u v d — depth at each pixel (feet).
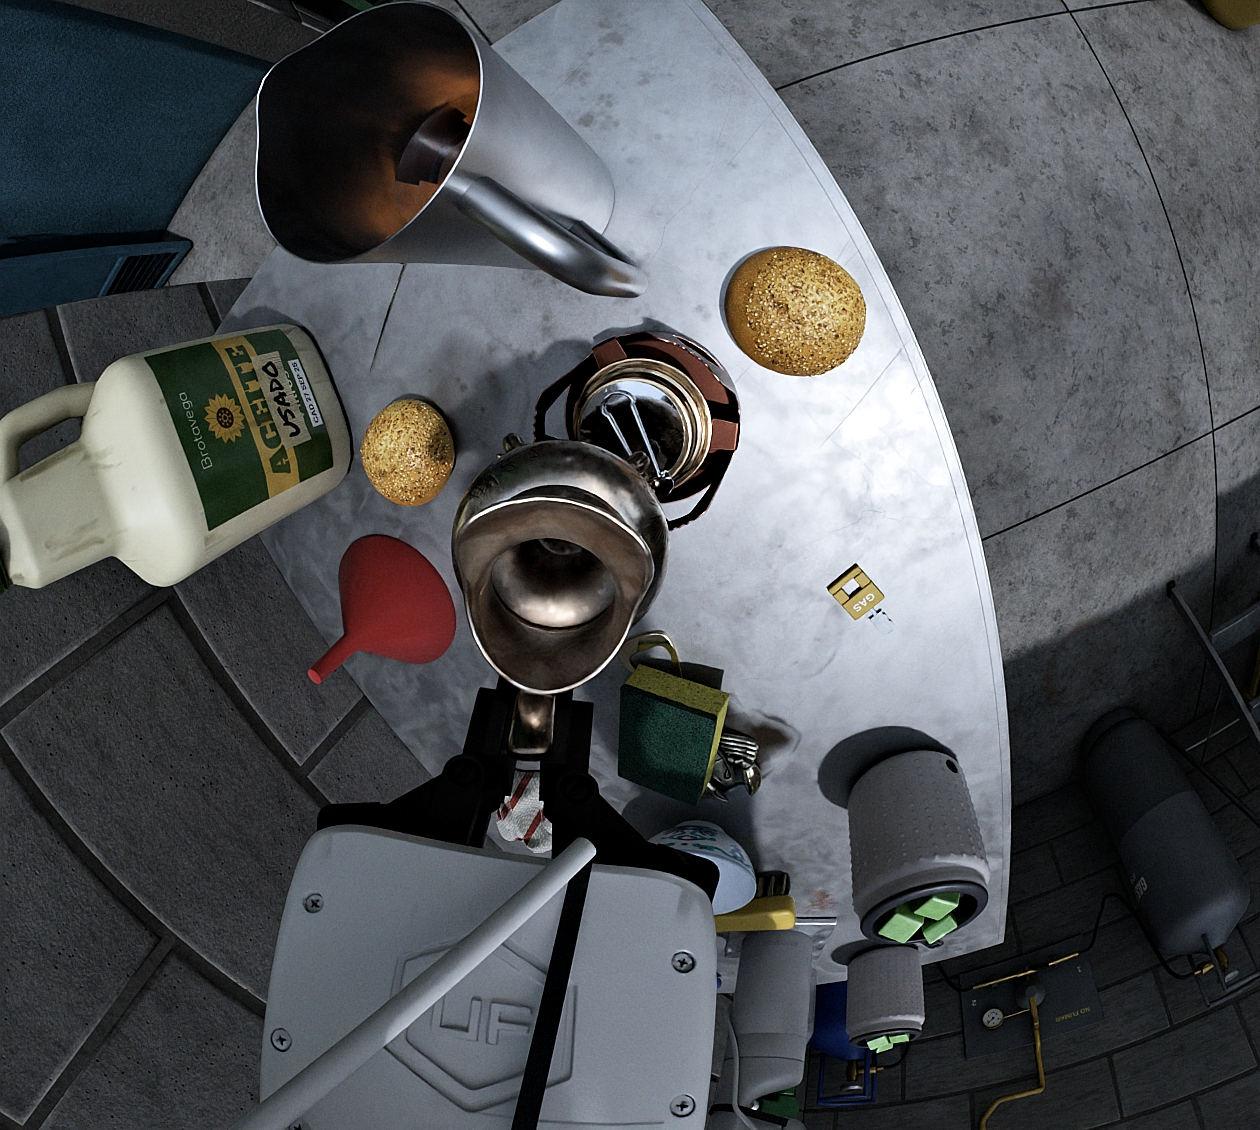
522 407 1.055
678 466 0.853
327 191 0.512
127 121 2.084
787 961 1.542
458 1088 0.198
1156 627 3.346
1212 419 2.414
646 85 0.698
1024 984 2.748
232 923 0.866
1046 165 2.153
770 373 0.914
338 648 1.130
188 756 0.981
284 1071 0.176
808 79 2.408
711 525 1.075
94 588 0.868
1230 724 2.850
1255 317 1.833
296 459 0.992
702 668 1.234
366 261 0.464
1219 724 3.202
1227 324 2.010
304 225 0.480
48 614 0.727
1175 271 2.065
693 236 0.830
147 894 0.709
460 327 1.004
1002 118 2.099
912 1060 2.856
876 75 2.249
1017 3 1.505
